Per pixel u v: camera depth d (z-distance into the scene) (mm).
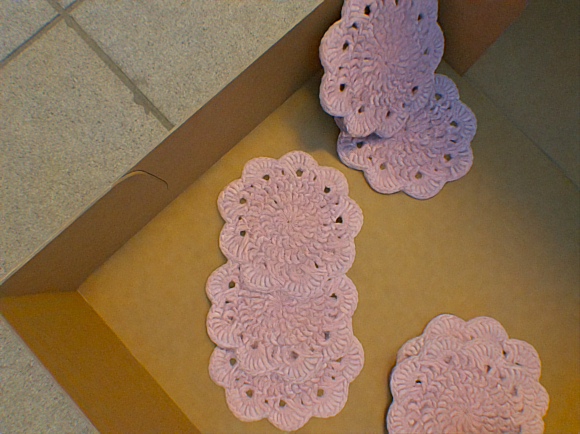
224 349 332
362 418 331
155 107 364
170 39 369
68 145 358
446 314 337
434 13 316
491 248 348
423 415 323
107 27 370
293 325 328
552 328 341
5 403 332
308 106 361
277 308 331
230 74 366
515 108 360
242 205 342
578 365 337
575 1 352
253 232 338
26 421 331
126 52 368
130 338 337
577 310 342
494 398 325
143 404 291
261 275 332
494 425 323
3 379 334
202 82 365
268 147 357
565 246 349
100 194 245
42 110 361
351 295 331
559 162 356
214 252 346
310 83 364
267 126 359
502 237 349
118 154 357
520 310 342
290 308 331
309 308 332
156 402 308
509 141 359
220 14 373
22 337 237
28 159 356
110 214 274
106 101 363
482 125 361
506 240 349
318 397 330
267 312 329
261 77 283
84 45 369
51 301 294
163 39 369
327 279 331
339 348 323
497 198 353
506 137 359
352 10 279
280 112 361
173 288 342
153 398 309
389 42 308
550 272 346
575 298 344
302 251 335
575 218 351
